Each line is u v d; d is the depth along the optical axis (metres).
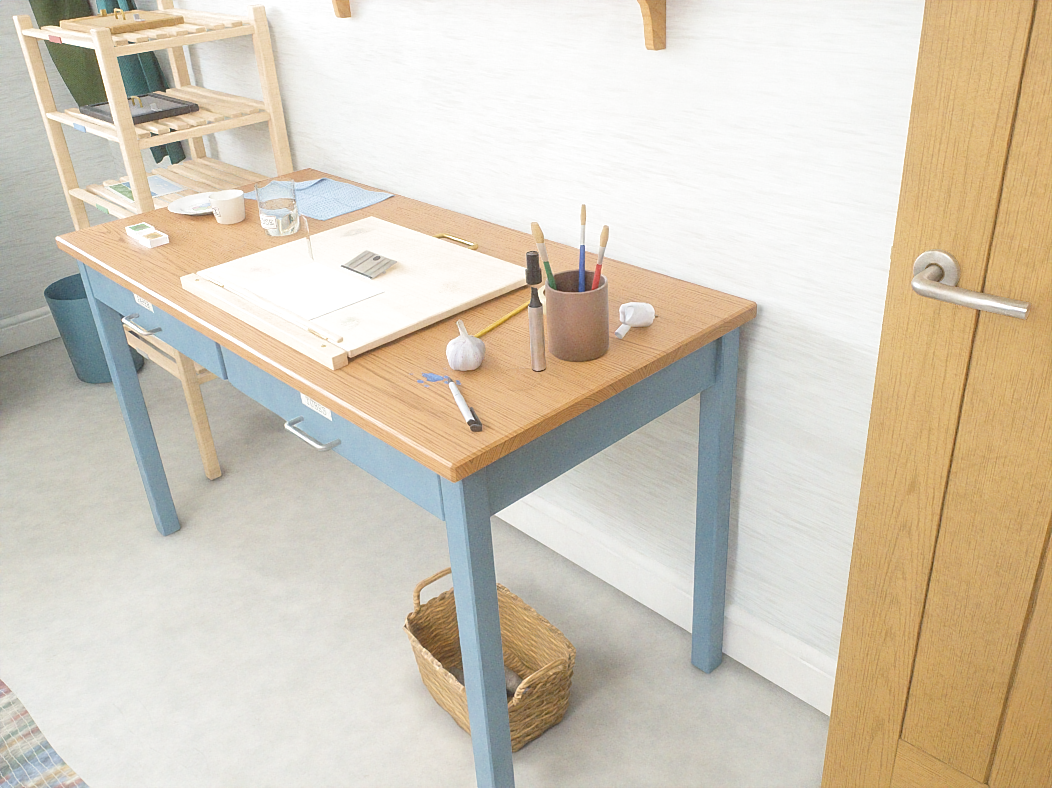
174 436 2.746
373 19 1.973
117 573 2.208
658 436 1.802
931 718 1.353
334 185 2.187
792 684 1.761
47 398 3.003
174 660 1.947
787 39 1.311
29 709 1.853
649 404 1.422
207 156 2.793
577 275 1.367
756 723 1.718
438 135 1.956
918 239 1.099
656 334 1.406
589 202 1.708
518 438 1.194
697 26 1.408
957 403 1.142
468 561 1.234
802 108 1.332
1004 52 0.961
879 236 1.318
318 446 1.371
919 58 1.022
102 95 3.069
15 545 2.328
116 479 2.563
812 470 1.558
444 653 1.888
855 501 1.517
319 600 2.083
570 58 1.615
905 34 1.191
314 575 2.159
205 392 2.974
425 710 1.791
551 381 1.298
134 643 1.999
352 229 1.841
